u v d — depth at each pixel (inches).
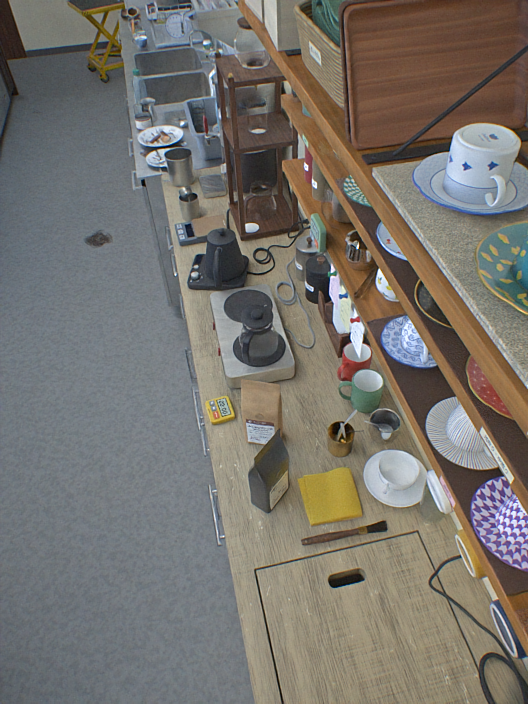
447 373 29.18
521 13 26.39
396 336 39.54
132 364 107.59
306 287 66.50
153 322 115.77
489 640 40.49
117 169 162.85
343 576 45.28
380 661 39.86
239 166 68.80
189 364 70.41
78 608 75.93
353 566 44.71
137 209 146.98
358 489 49.47
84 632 73.73
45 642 73.07
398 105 26.99
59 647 72.57
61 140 177.93
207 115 101.27
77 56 233.47
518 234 20.47
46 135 180.99
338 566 44.76
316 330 63.89
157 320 116.15
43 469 91.75
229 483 50.43
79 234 139.85
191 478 89.40
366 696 38.38
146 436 95.54
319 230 46.82
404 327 37.95
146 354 109.33
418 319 31.60
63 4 224.37
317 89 32.73
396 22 25.71
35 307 120.72
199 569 79.00
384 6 25.08
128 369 106.71
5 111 184.37
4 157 171.26
